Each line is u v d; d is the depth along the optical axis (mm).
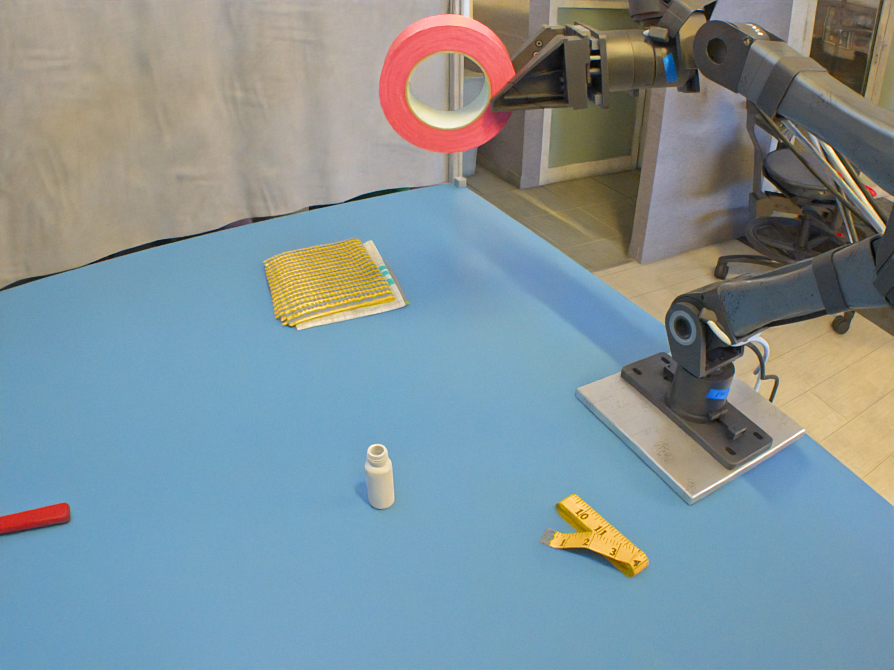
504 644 487
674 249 2777
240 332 854
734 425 652
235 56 994
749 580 525
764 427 675
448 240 1081
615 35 562
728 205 2809
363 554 562
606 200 3302
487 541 575
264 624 497
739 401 714
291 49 1030
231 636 485
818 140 503
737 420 672
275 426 702
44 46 816
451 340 840
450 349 823
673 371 733
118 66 908
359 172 1224
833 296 474
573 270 997
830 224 2059
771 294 535
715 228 2846
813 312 563
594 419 713
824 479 622
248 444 677
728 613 498
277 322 874
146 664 453
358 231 1111
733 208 2839
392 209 1189
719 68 507
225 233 1115
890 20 2784
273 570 544
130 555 545
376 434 693
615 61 561
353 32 1068
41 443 662
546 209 3185
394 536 580
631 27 3202
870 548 538
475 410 726
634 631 491
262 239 1090
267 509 603
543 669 466
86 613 486
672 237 2728
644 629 492
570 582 536
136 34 893
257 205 1157
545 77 571
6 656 437
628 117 3524
